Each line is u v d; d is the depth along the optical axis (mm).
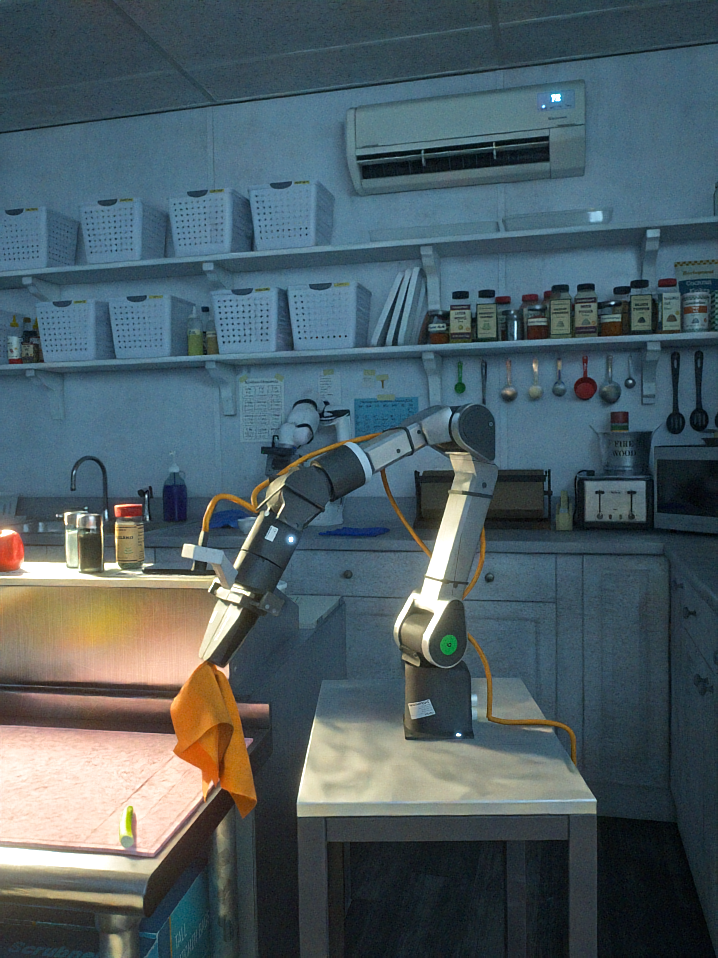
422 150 3121
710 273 3054
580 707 2689
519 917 1316
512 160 3133
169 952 1093
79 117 3647
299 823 882
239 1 2710
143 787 1008
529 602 2703
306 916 887
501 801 877
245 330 3263
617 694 2647
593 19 2868
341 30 2916
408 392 3384
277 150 3471
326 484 999
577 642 2681
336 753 1019
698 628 2059
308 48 3046
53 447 3802
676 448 2768
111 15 2783
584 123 2961
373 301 3402
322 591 2874
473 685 1289
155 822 914
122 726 1241
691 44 3055
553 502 3242
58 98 3442
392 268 3376
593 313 2957
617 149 3141
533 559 2691
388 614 2824
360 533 2882
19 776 1047
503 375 3283
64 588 1310
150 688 1291
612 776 2663
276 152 3472
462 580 1088
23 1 2678
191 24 2854
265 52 3071
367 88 3365
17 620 1328
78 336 3444
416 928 2096
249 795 927
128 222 3359
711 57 3045
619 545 2601
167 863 851
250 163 3503
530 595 2699
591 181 3170
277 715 1399
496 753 1009
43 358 3506
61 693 1283
